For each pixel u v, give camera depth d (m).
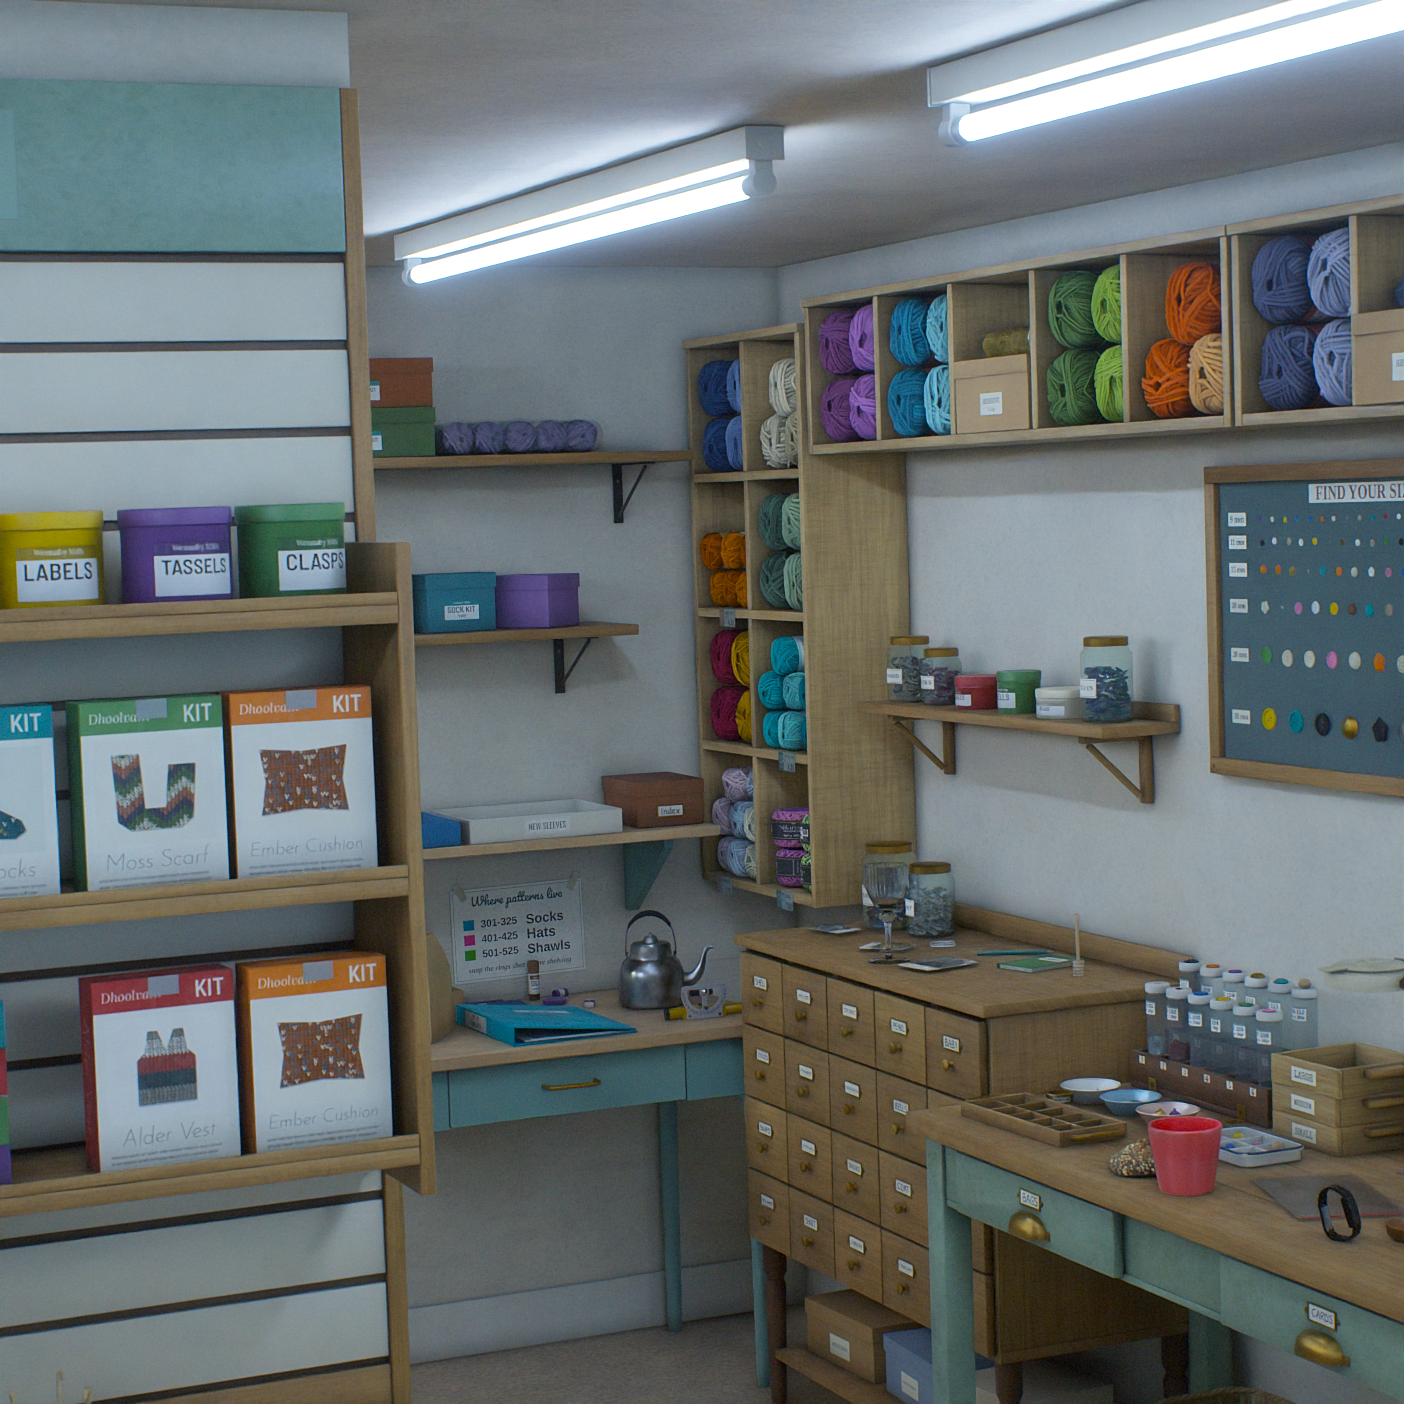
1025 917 5.611
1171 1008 4.830
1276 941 4.856
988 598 5.671
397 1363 3.048
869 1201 5.335
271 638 2.963
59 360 2.863
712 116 3.884
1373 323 4.127
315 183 2.951
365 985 2.861
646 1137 6.416
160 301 2.901
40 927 2.692
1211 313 4.573
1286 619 4.761
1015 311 5.316
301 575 2.825
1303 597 4.715
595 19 3.079
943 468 5.805
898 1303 5.253
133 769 2.756
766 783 6.153
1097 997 4.992
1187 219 4.973
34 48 2.861
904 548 5.955
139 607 2.715
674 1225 6.373
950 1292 4.756
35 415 2.856
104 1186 2.728
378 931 2.935
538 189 4.702
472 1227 6.260
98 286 2.875
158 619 2.723
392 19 3.037
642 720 6.365
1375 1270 3.733
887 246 5.966
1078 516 5.350
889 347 5.541
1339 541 4.619
